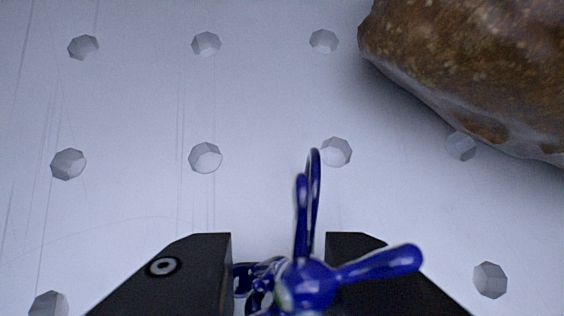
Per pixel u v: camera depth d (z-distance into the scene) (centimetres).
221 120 13.9
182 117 13.8
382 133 14.0
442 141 14.0
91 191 12.8
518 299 12.3
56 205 12.6
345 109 14.3
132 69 14.3
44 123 13.5
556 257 12.8
